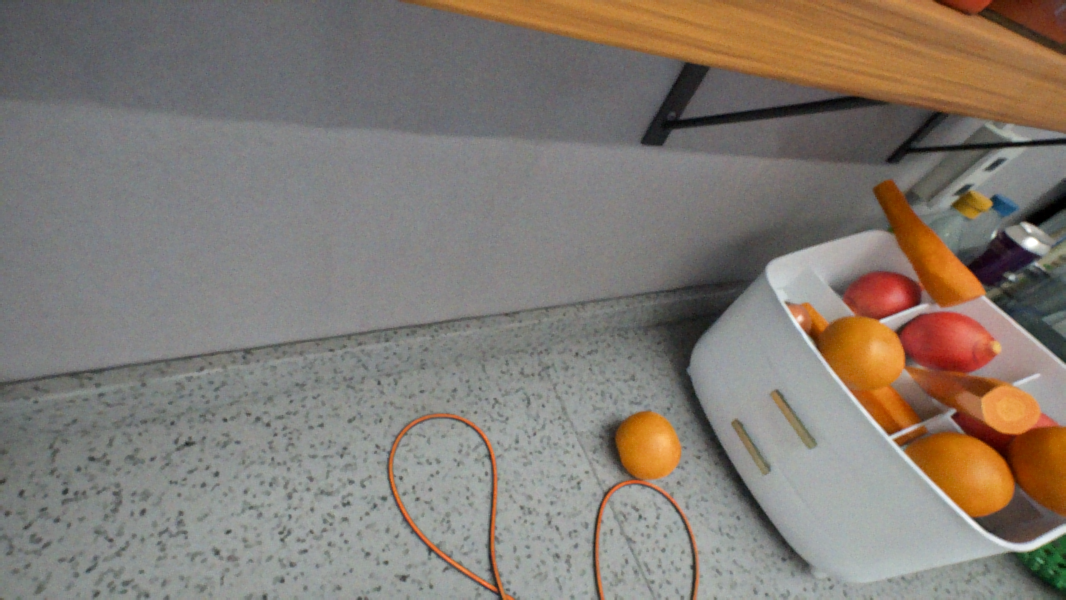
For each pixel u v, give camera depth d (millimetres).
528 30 300
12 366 340
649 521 508
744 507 561
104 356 364
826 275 623
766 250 719
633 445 501
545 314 567
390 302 452
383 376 511
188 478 394
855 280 597
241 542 379
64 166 256
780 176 566
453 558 422
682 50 87
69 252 293
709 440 608
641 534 496
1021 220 1213
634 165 442
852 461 443
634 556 481
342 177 327
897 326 566
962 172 706
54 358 348
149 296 339
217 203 305
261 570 372
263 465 418
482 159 364
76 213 277
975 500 397
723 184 529
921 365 551
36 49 217
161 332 368
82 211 277
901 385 500
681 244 596
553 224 461
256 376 423
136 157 266
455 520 443
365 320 458
